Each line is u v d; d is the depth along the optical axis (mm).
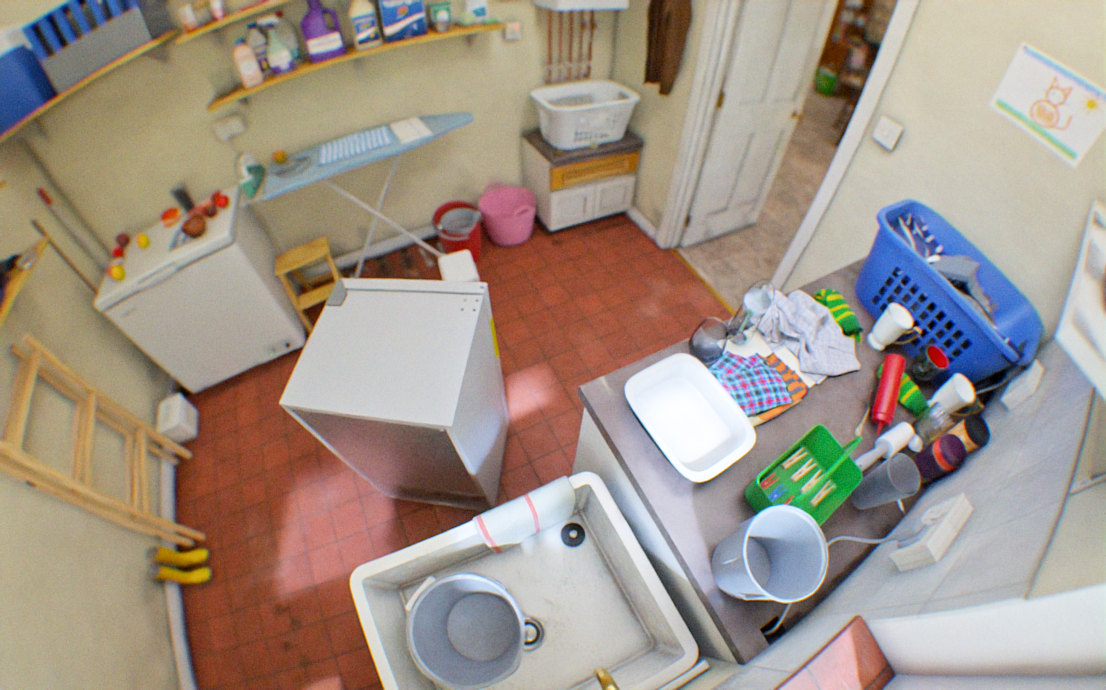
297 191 1912
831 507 638
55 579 698
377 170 2060
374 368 976
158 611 1111
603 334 2109
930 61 713
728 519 702
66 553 791
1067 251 558
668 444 791
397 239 2470
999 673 208
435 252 2343
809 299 948
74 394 1053
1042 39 399
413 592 924
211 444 1731
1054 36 370
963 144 746
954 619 273
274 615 1301
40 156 944
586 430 952
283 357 2045
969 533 381
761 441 791
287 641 1246
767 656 525
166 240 1393
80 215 1259
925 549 415
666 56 1562
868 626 409
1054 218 567
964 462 625
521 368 1993
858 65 4506
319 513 1567
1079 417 310
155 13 819
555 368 1992
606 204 2498
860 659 382
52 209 1060
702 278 2351
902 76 821
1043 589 181
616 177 2403
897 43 767
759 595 506
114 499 994
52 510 800
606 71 2146
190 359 1696
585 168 2196
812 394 852
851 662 383
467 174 2351
